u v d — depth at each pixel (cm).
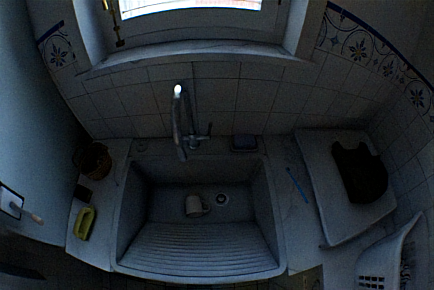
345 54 36.2
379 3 15.1
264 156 64.7
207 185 84.1
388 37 24.1
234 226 67.9
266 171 60.4
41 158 29.9
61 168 41.2
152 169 67.6
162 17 36.9
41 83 26.6
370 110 58.0
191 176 74.9
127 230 49.1
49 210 29.5
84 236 34.9
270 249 48.7
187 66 42.6
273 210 50.8
